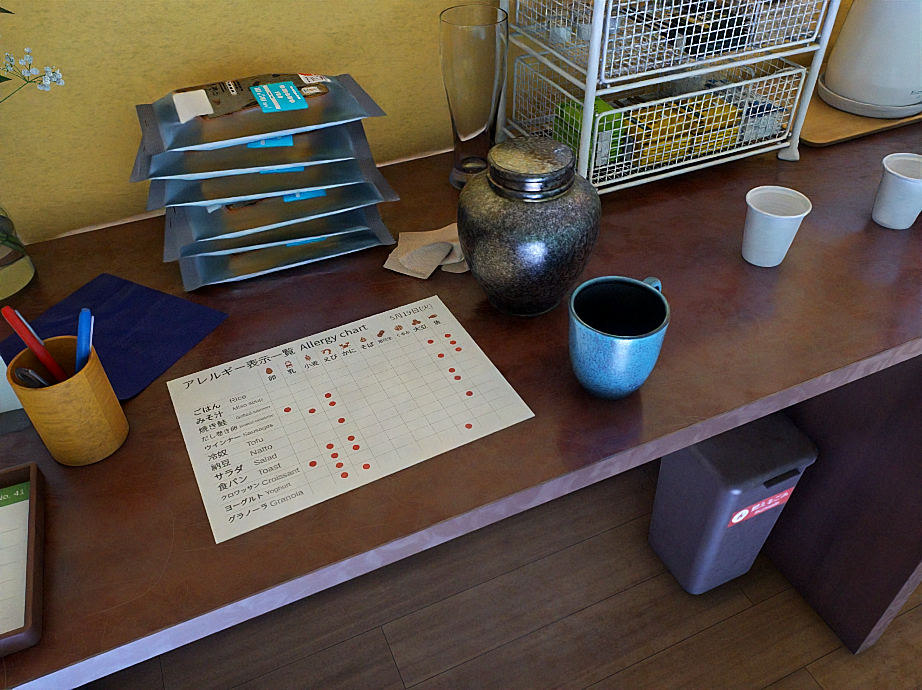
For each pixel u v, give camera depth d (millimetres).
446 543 1745
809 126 1121
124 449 662
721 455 1382
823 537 1510
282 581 560
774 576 1666
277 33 915
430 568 1695
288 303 819
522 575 1678
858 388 1314
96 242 920
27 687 507
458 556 1718
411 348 757
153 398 710
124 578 564
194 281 832
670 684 1487
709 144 993
